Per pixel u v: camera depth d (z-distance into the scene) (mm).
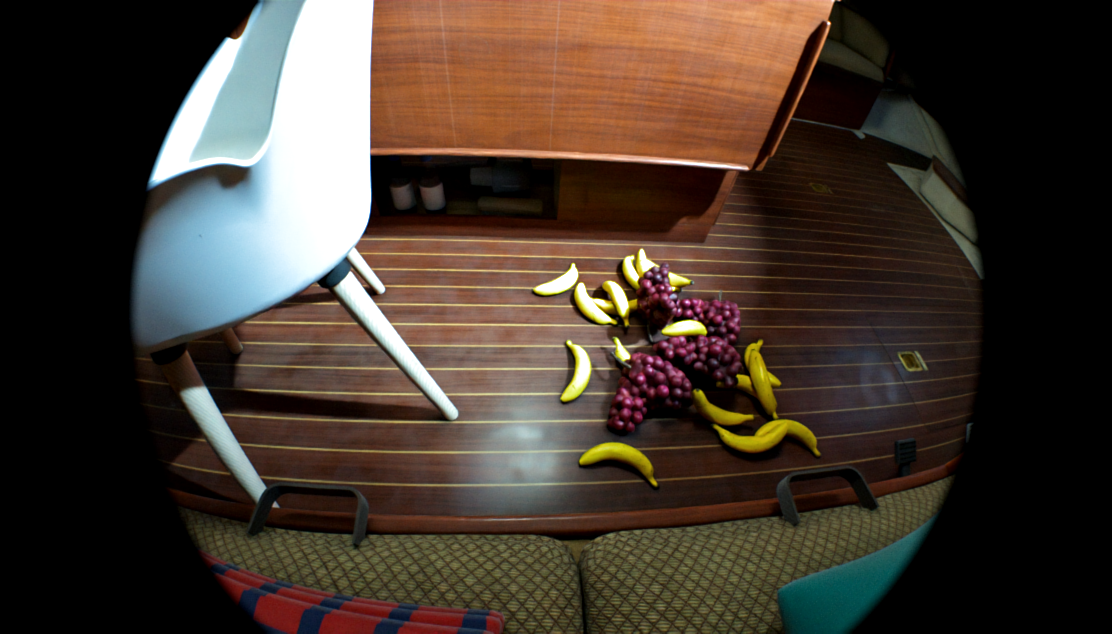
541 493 700
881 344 991
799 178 1549
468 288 1007
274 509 346
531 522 365
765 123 827
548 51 703
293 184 297
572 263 1081
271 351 839
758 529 332
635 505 697
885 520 322
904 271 1217
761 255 1189
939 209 1523
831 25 1864
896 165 1806
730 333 917
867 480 742
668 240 1187
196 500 334
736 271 1130
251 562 261
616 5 642
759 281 1110
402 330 907
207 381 772
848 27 1820
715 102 790
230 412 735
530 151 864
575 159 872
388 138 822
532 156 861
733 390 869
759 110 803
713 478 737
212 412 443
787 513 344
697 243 1199
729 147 876
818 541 308
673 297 828
